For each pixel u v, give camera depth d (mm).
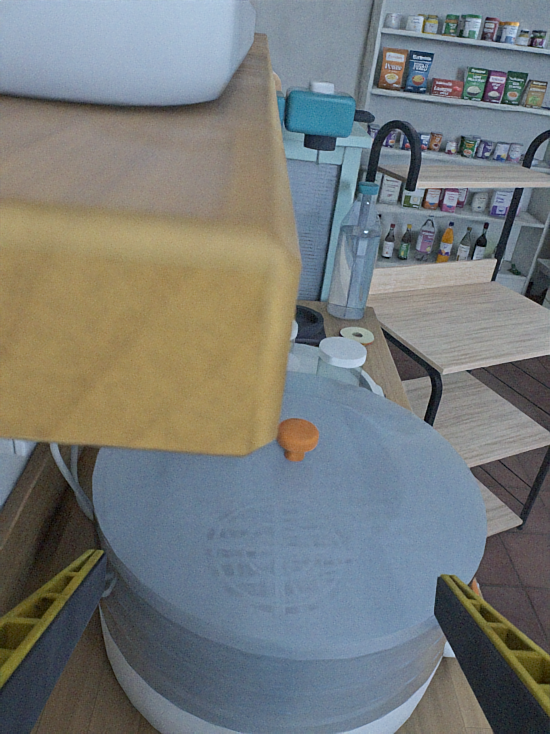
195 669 448
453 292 1866
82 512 682
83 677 516
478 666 125
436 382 1447
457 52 3569
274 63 3585
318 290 1362
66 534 651
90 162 60
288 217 58
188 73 90
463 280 1936
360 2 3435
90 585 140
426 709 525
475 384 2075
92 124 78
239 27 119
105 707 496
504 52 3572
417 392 1984
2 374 51
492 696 117
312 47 3545
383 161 3875
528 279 3949
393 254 4043
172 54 87
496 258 1963
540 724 98
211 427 54
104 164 60
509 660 113
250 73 187
